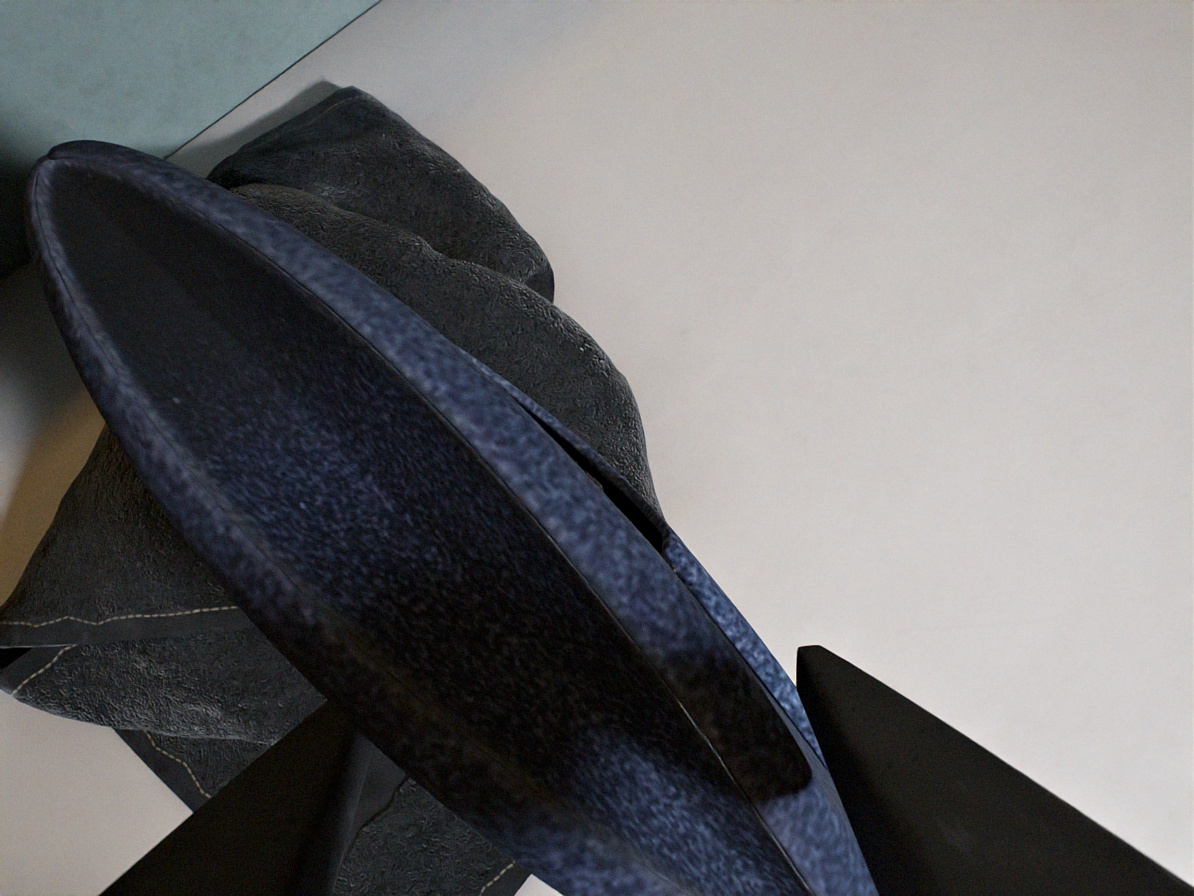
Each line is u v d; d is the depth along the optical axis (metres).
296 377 0.145
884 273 0.334
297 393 0.146
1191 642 0.294
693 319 0.334
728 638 0.184
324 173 0.329
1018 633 0.298
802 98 0.355
